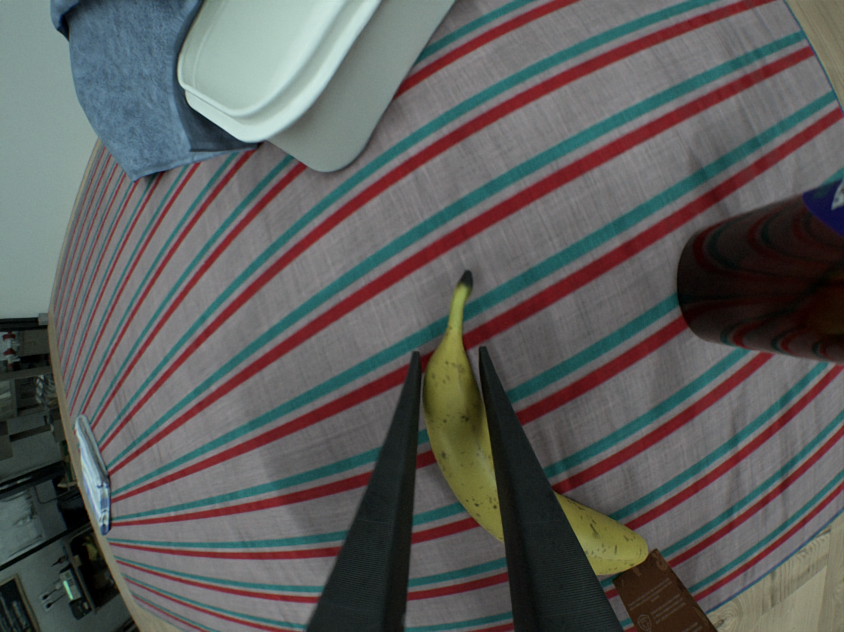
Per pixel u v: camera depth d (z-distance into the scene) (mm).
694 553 92
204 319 175
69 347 330
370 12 69
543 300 115
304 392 150
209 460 183
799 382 73
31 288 336
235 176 162
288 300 151
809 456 69
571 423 113
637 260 102
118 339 232
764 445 81
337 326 142
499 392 83
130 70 126
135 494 249
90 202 269
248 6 102
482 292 122
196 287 177
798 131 66
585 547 84
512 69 113
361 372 140
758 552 78
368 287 137
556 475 115
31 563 883
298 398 152
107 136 140
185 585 228
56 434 1197
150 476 226
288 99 74
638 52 93
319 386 147
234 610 197
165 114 158
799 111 64
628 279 104
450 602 132
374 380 138
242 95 130
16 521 1343
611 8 95
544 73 108
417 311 131
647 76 93
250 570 180
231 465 175
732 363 88
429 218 127
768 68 68
